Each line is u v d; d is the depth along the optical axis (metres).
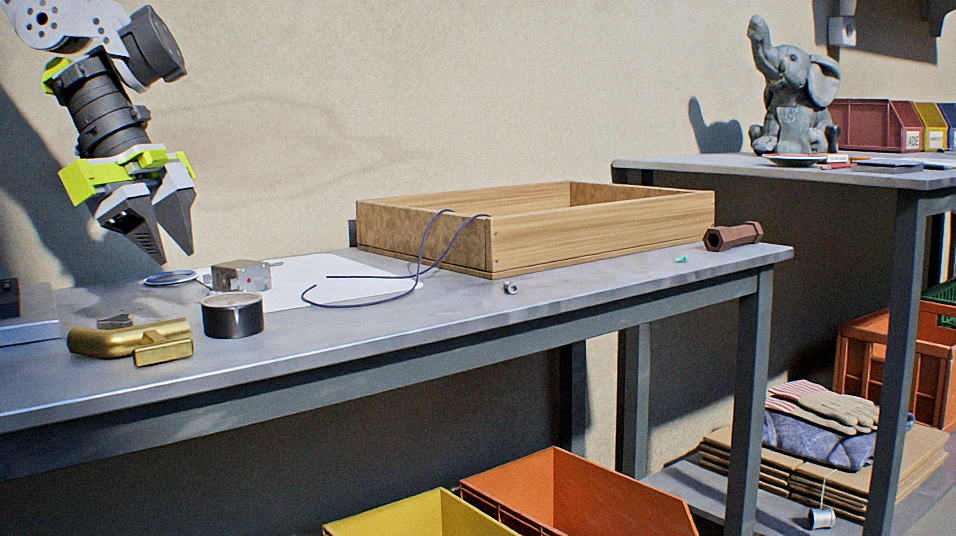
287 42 1.038
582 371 1.396
